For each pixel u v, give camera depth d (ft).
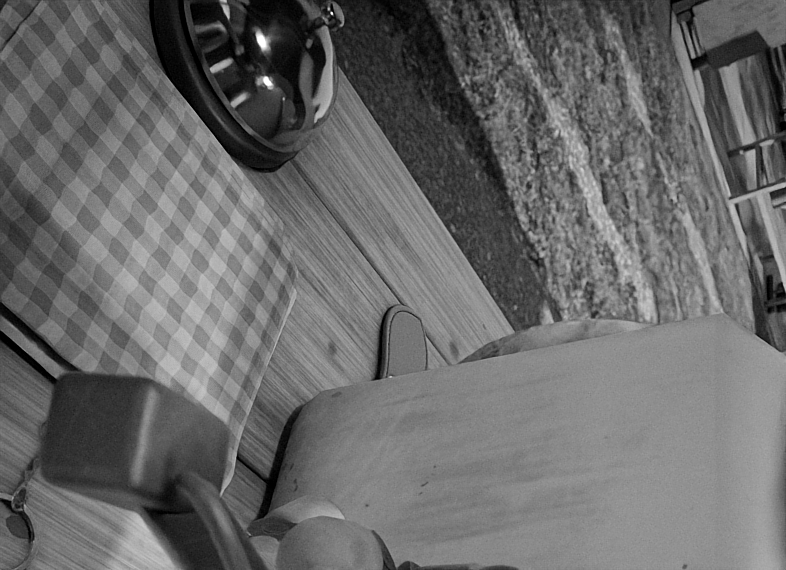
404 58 8.138
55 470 0.429
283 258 1.307
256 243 1.254
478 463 1.064
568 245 11.349
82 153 1.007
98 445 0.425
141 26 1.157
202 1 1.141
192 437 0.460
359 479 1.142
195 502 0.430
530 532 0.979
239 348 1.194
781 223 24.233
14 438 0.920
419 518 1.063
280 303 1.291
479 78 9.593
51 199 0.962
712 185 20.605
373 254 1.582
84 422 0.428
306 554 0.651
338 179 1.515
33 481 0.932
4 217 0.905
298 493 1.181
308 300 1.395
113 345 1.005
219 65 1.160
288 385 1.324
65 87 0.997
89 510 0.988
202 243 1.158
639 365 1.028
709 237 19.442
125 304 1.033
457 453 1.088
